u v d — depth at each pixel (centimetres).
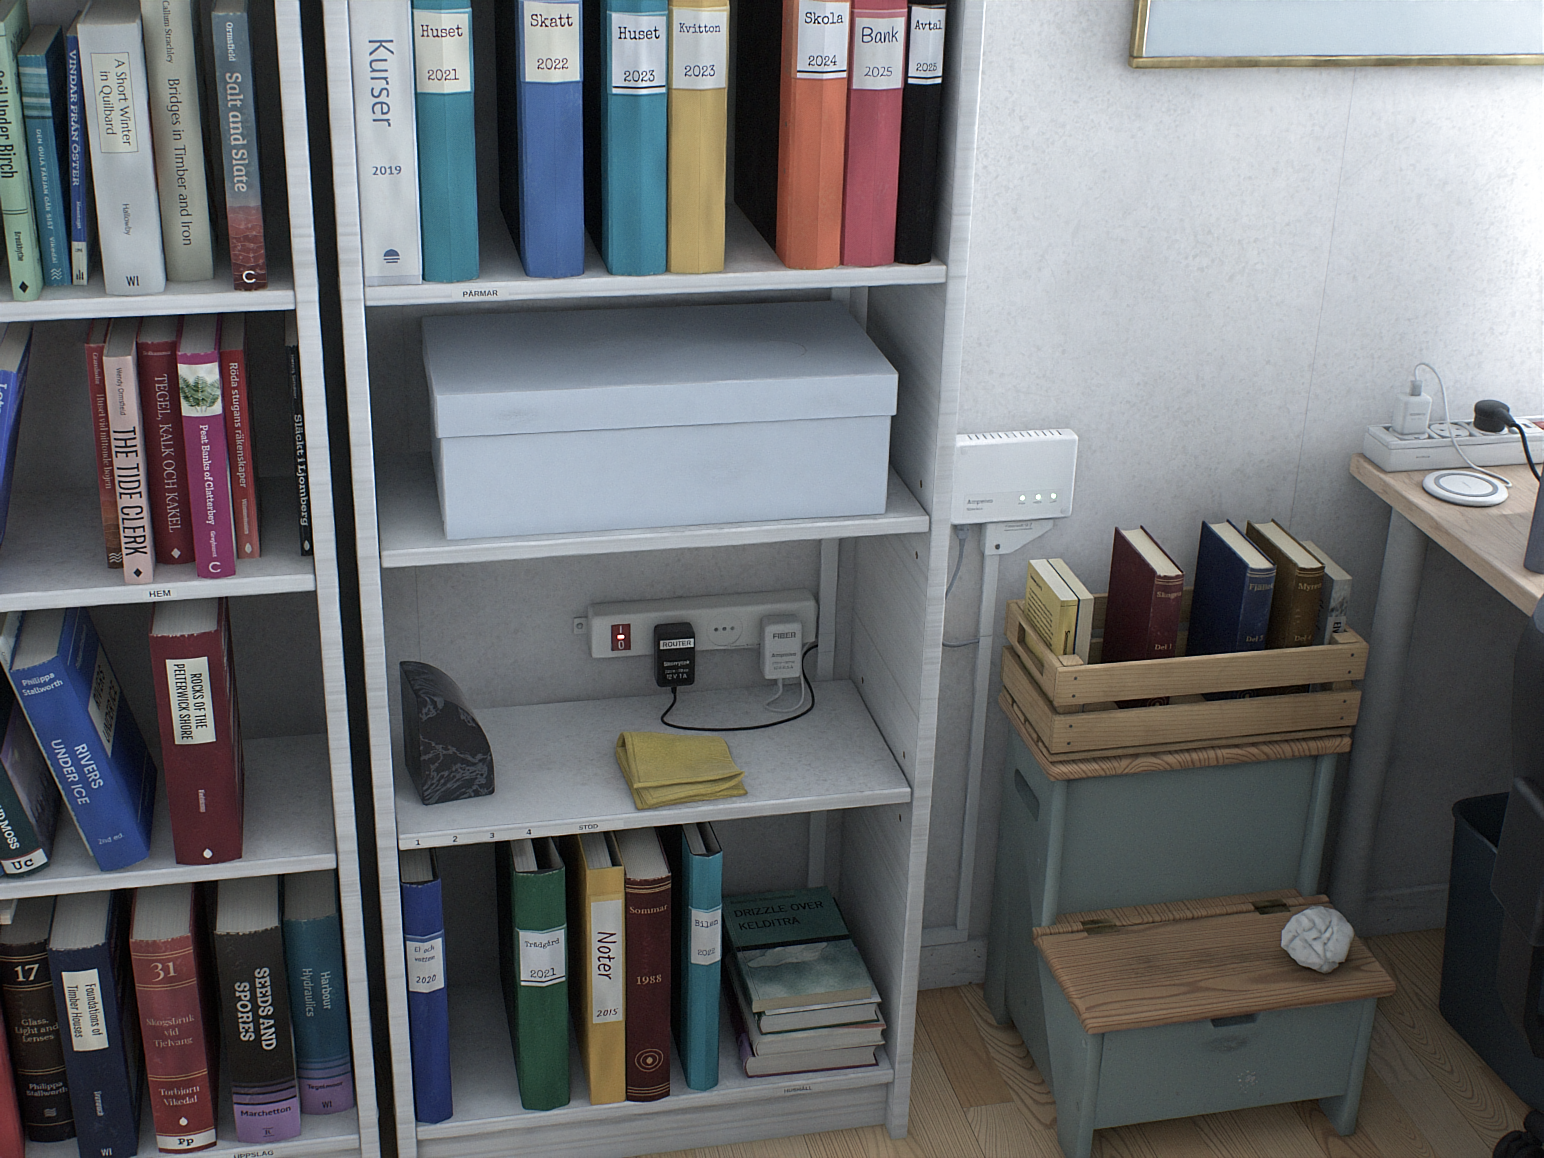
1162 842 239.9
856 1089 237.1
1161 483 241.5
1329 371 240.2
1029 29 214.4
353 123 175.4
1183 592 243.9
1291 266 233.2
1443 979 260.0
